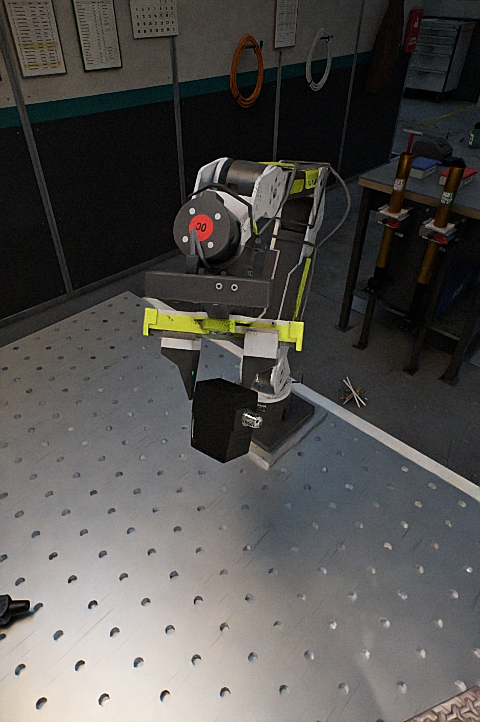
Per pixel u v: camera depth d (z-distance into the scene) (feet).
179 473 2.701
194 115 9.806
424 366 8.207
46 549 2.342
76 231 9.037
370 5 12.239
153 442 2.874
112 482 2.646
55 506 2.525
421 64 23.873
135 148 9.159
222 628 2.115
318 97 12.351
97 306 4.013
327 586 2.226
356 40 12.433
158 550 2.345
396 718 1.853
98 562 2.294
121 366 3.416
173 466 2.738
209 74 9.636
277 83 11.077
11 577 2.236
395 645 2.044
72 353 3.520
